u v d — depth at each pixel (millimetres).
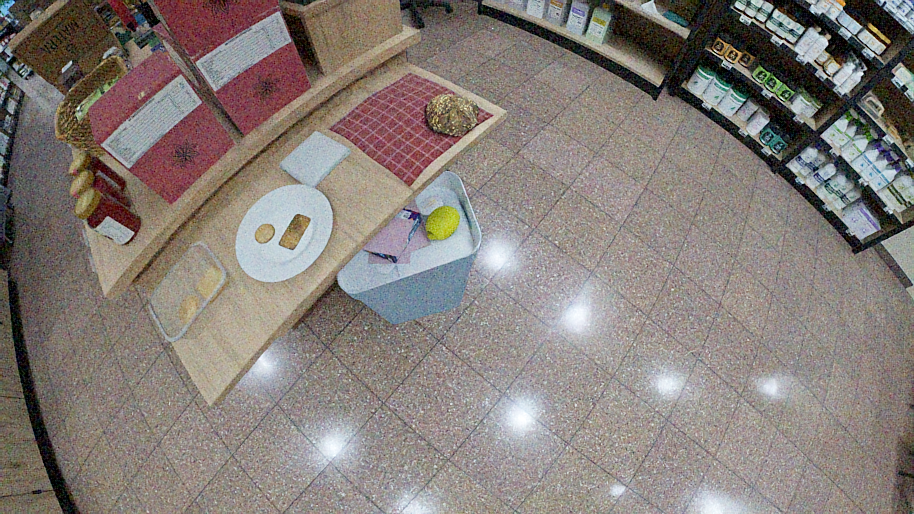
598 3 1655
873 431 944
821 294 1263
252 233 513
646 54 1773
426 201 794
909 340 1133
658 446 1023
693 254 1330
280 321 468
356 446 1023
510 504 958
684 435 1034
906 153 820
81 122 415
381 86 673
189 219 511
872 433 940
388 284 721
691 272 1295
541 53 1869
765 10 1011
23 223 1374
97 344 1087
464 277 880
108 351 1080
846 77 885
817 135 1191
